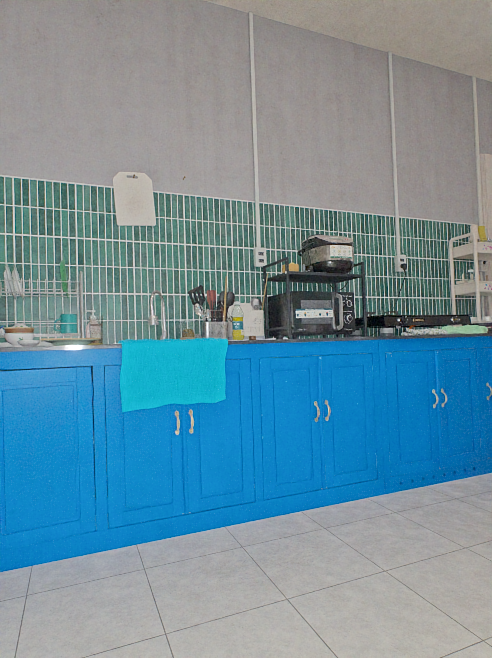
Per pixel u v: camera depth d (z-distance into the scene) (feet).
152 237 8.134
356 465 7.406
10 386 5.425
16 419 5.424
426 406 7.980
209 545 5.879
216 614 4.365
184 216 8.391
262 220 9.021
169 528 6.151
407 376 7.868
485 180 11.520
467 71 11.370
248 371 6.710
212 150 8.687
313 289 9.425
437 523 6.336
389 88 10.448
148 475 6.077
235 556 5.549
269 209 9.094
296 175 9.404
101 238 7.784
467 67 11.202
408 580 4.864
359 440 7.449
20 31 7.436
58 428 5.634
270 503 6.760
